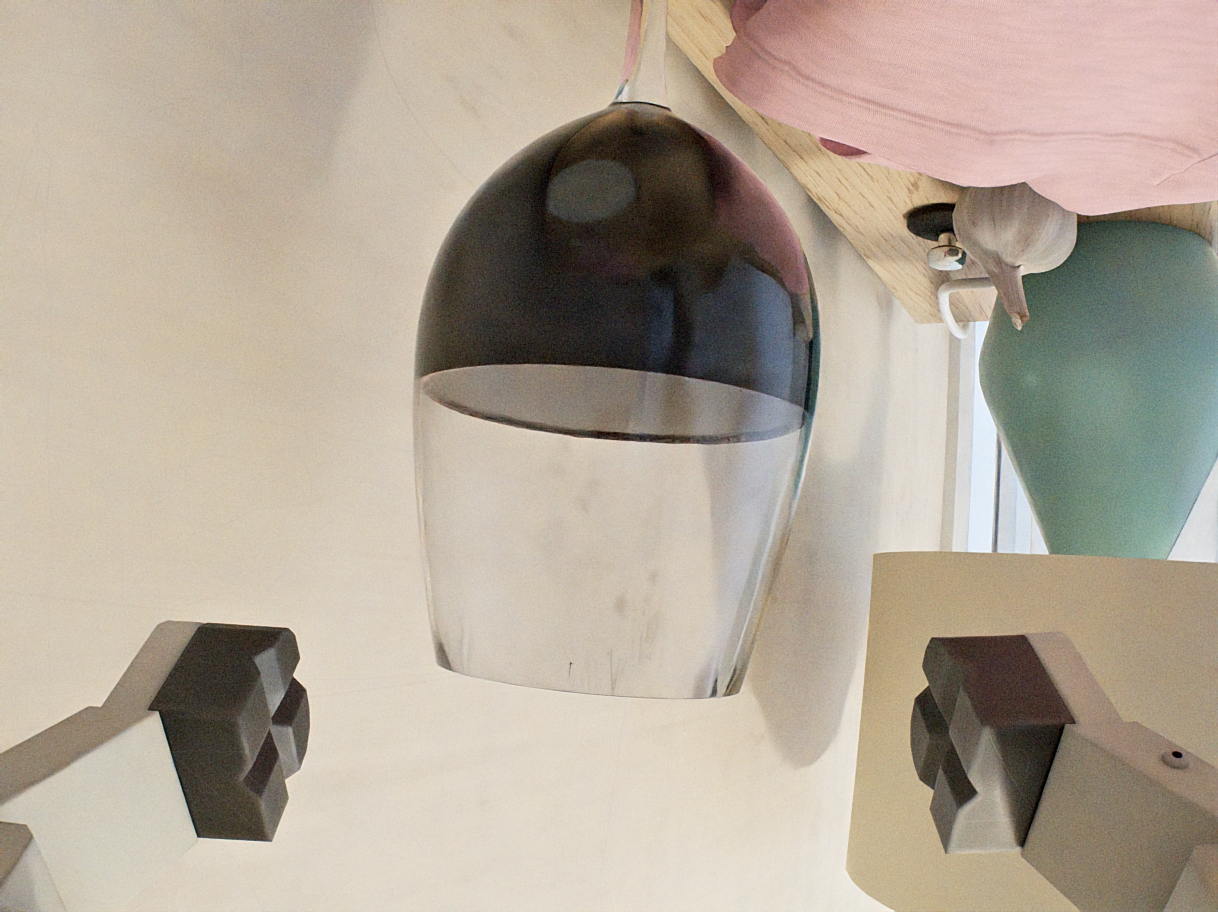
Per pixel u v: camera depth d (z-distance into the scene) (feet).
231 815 0.307
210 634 0.325
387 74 0.810
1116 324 1.424
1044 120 0.868
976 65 0.818
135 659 0.310
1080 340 1.451
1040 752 0.284
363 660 0.799
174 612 0.642
